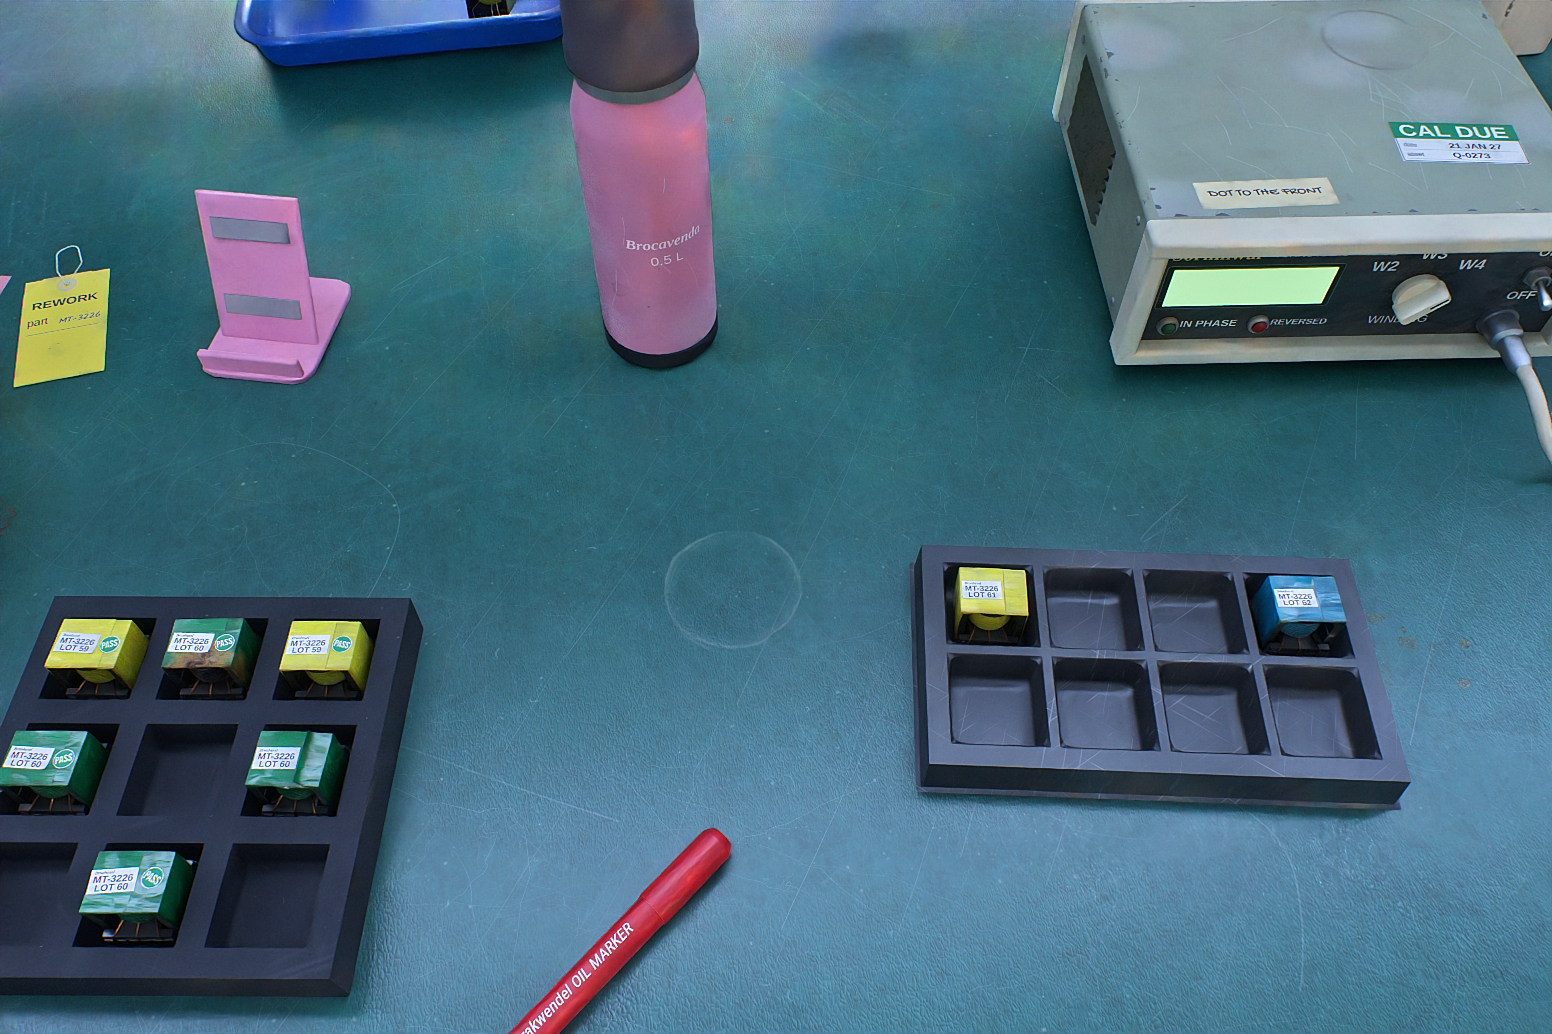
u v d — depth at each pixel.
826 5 0.942
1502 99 0.708
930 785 0.565
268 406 0.702
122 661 0.563
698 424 0.695
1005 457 0.682
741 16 0.933
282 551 0.643
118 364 0.721
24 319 0.741
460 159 0.832
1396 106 0.704
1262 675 0.576
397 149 0.838
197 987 0.501
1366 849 0.550
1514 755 0.577
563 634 0.615
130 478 0.671
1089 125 0.750
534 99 0.871
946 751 0.553
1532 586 0.633
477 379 0.715
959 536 0.650
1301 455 0.683
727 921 0.531
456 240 0.785
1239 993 0.514
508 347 0.730
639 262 0.651
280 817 0.529
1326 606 0.583
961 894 0.538
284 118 0.858
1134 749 0.576
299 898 0.528
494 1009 0.509
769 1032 0.504
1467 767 0.574
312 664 0.557
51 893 0.529
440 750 0.577
